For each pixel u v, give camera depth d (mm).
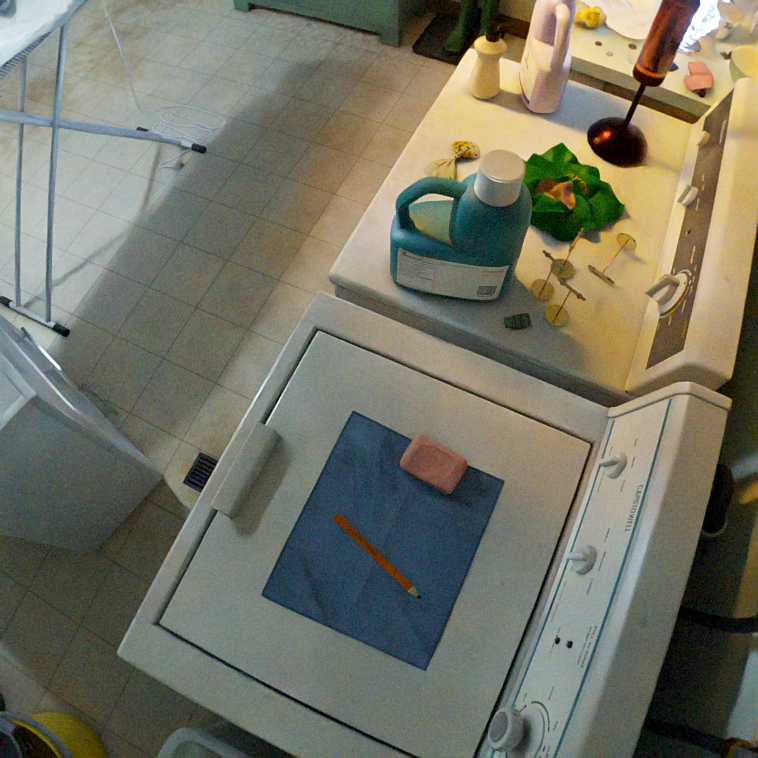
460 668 750
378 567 804
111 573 1652
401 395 908
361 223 1044
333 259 2097
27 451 1146
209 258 2101
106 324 1991
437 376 928
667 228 1046
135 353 1946
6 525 1222
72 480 1356
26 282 2066
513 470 861
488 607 783
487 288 927
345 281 998
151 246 2125
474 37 2624
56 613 1598
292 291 2043
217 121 2391
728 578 774
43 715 1397
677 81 1226
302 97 2446
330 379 918
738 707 613
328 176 2256
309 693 735
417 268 908
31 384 1106
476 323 963
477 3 2567
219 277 2067
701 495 678
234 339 1968
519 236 804
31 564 1654
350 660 754
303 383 915
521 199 779
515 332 957
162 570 802
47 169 2300
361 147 2320
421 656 756
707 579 834
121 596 1626
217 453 1809
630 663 601
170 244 2128
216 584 792
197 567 801
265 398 909
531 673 724
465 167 1100
